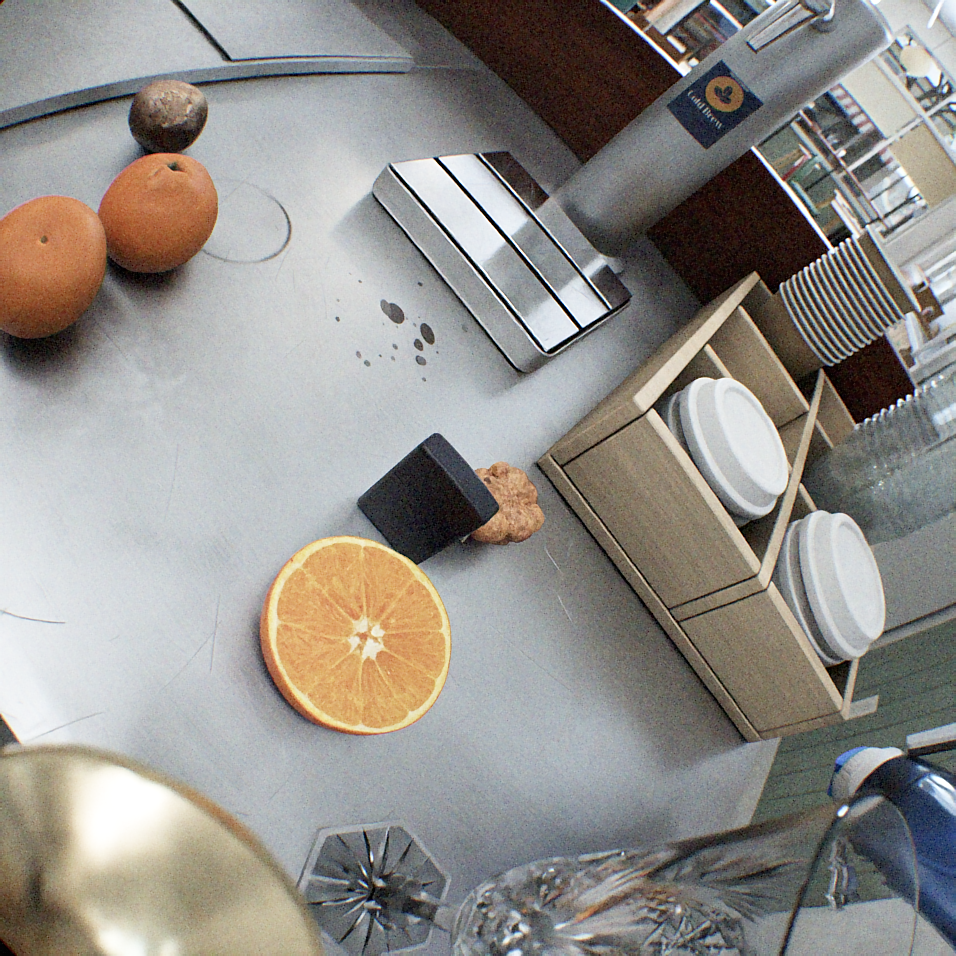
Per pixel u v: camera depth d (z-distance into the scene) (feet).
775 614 0.989
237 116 1.037
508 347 1.176
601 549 1.137
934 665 4.651
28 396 0.609
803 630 1.018
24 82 0.677
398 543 0.857
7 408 0.583
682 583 1.070
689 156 1.293
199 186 0.724
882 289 1.281
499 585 0.960
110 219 0.664
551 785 0.850
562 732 0.907
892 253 19.443
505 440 1.104
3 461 0.560
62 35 0.761
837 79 1.046
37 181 0.698
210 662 0.645
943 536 4.879
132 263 0.719
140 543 0.649
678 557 1.049
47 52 0.727
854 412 1.819
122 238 0.681
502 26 1.776
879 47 0.930
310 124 1.161
